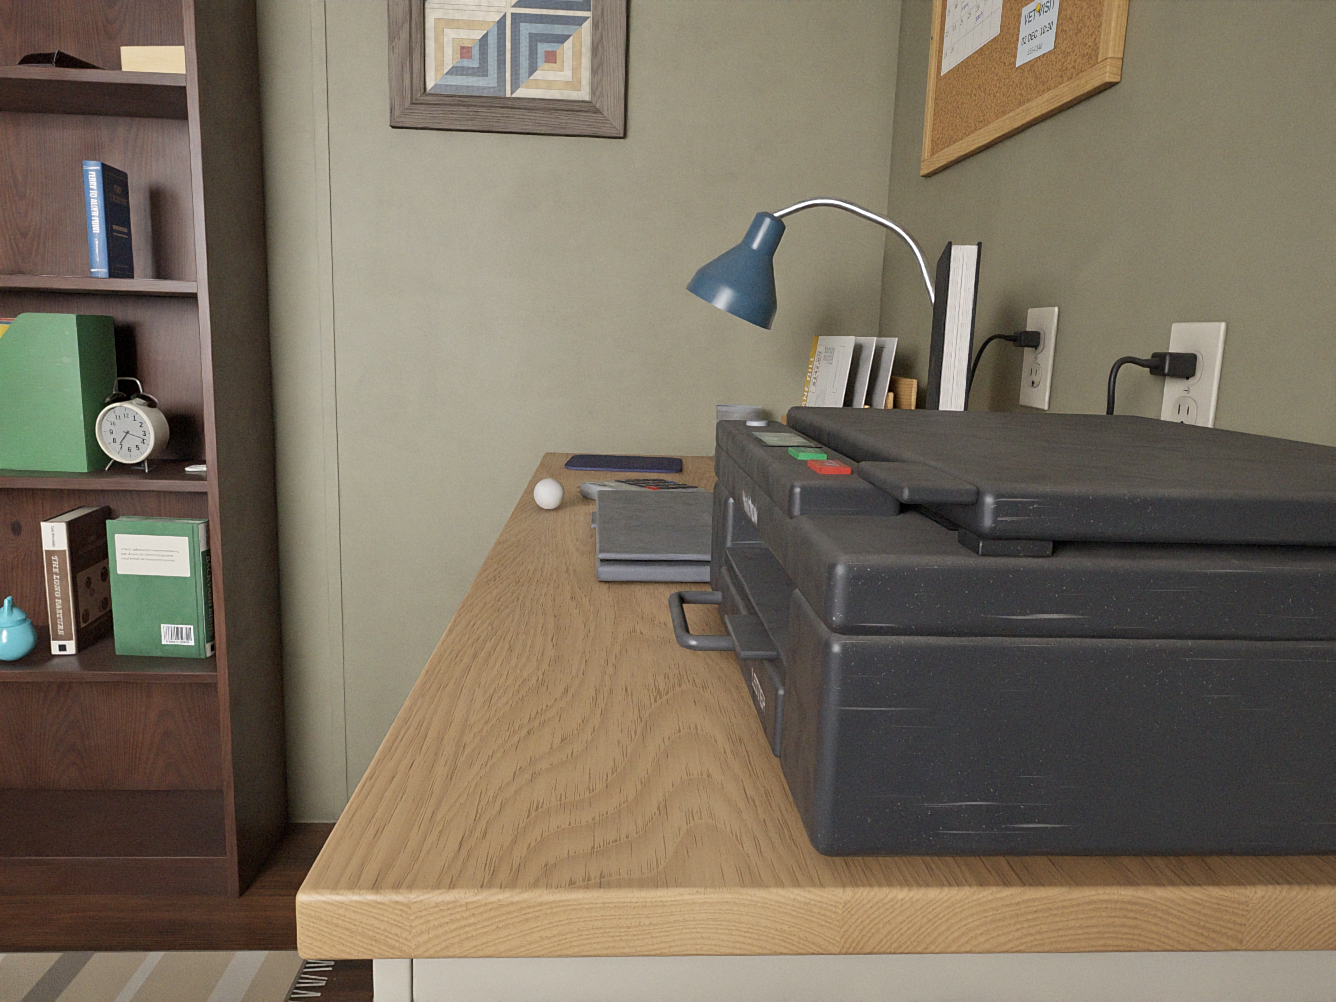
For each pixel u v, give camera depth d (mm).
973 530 373
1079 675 376
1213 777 387
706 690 579
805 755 400
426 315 1671
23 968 1382
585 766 472
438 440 1711
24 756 1756
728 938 372
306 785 1811
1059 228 1031
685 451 1741
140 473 1505
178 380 1654
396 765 467
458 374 1692
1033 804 384
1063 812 386
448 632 674
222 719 1519
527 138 1630
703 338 1707
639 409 1722
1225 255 750
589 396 1713
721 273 1168
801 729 409
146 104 1479
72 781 1770
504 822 416
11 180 1582
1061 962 398
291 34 1579
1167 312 827
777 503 481
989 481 374
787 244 1686
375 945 364
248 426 1569
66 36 1549
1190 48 802
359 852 388
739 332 1709
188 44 1344
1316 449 546
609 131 1612
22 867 1556
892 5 1627
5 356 1472
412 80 1584
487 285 1669
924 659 371
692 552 823
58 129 1573
